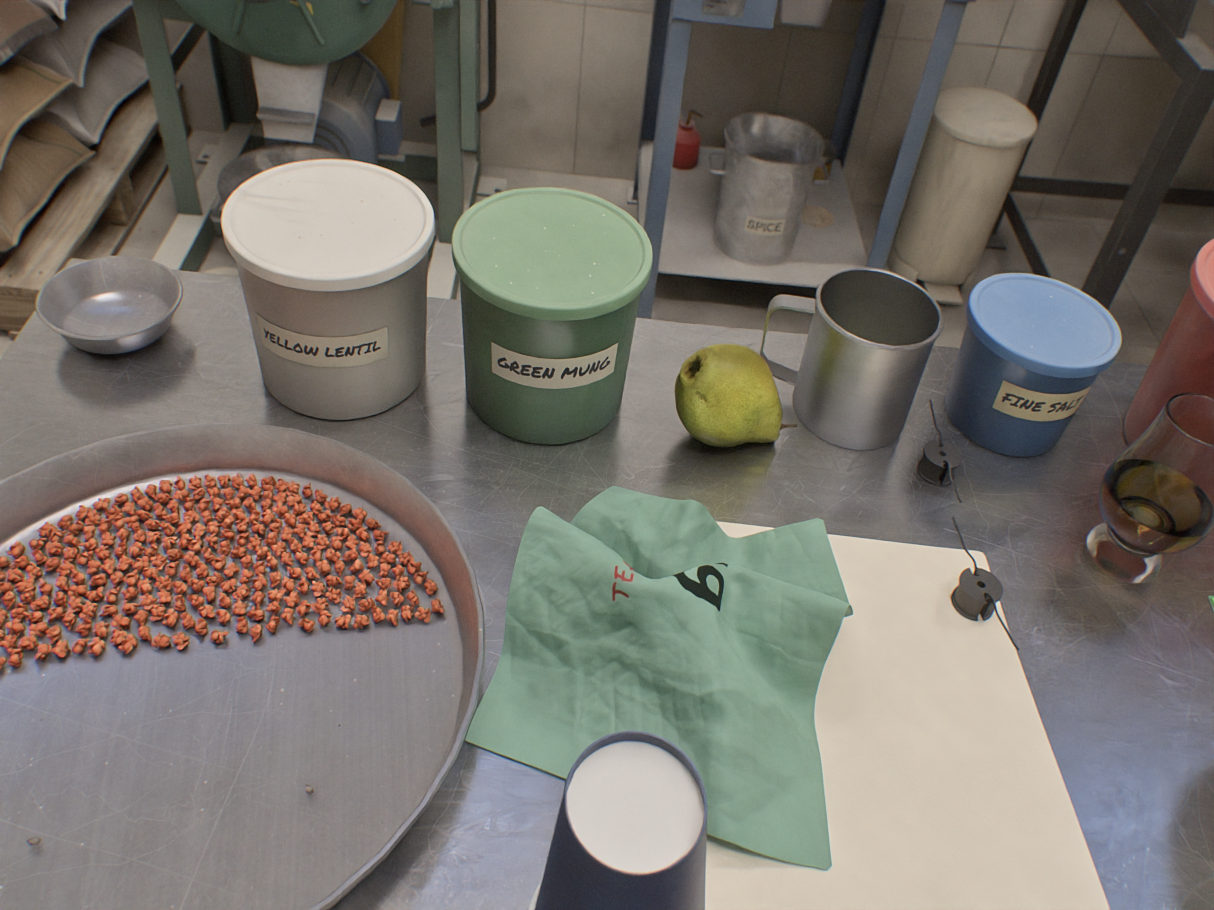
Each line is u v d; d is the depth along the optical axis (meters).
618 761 0.440
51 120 2.230
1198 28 2.478
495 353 0.683
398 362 0.714
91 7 2.313
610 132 2.644
